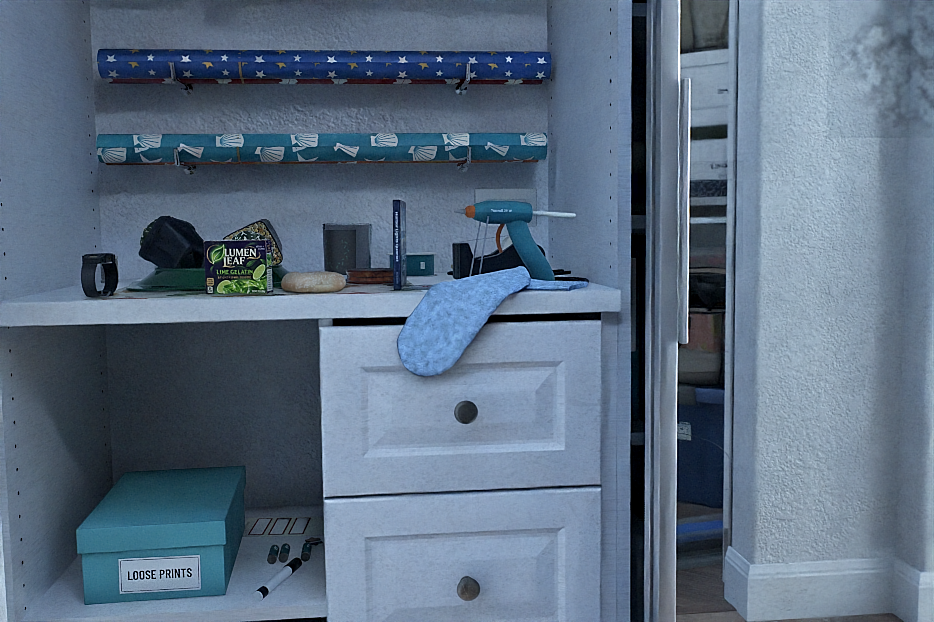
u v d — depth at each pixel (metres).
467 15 1.671
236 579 1.361
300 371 1.696
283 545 1.464
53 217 1.391
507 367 1.232
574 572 1.261
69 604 1.279
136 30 1.612
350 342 1.201
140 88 1.622
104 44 1.609
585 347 1.235
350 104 1.662
